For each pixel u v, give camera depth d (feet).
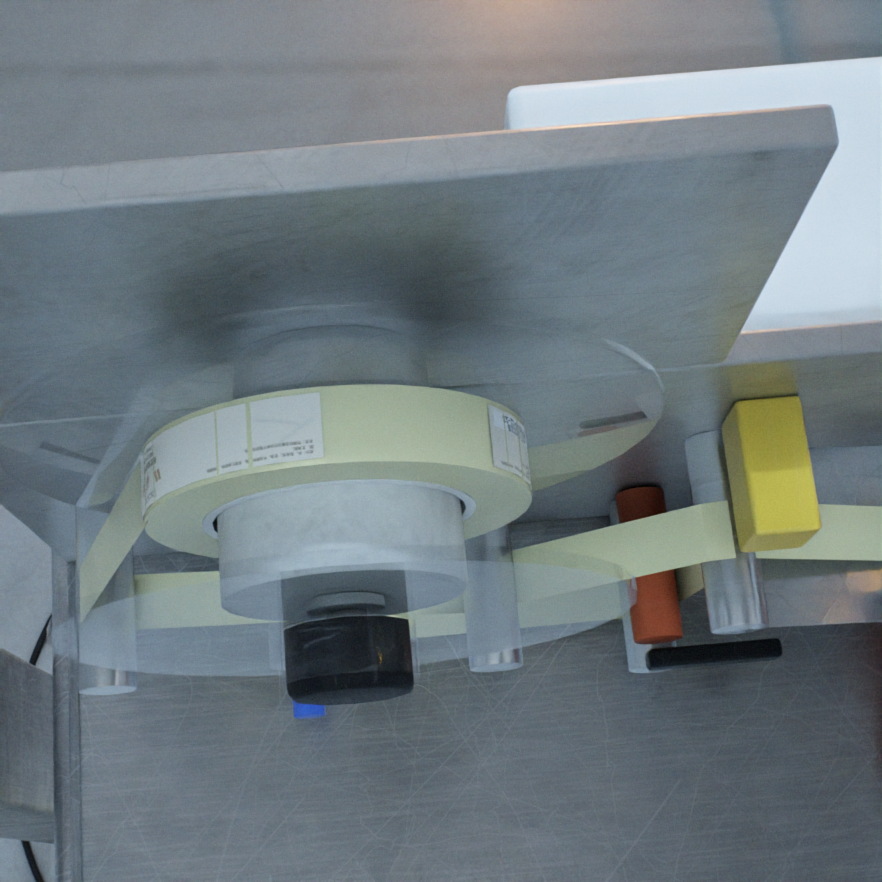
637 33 5.828
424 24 5.849
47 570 5.221
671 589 2.008
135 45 5.833
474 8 5.868
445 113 5.733
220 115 5.739
